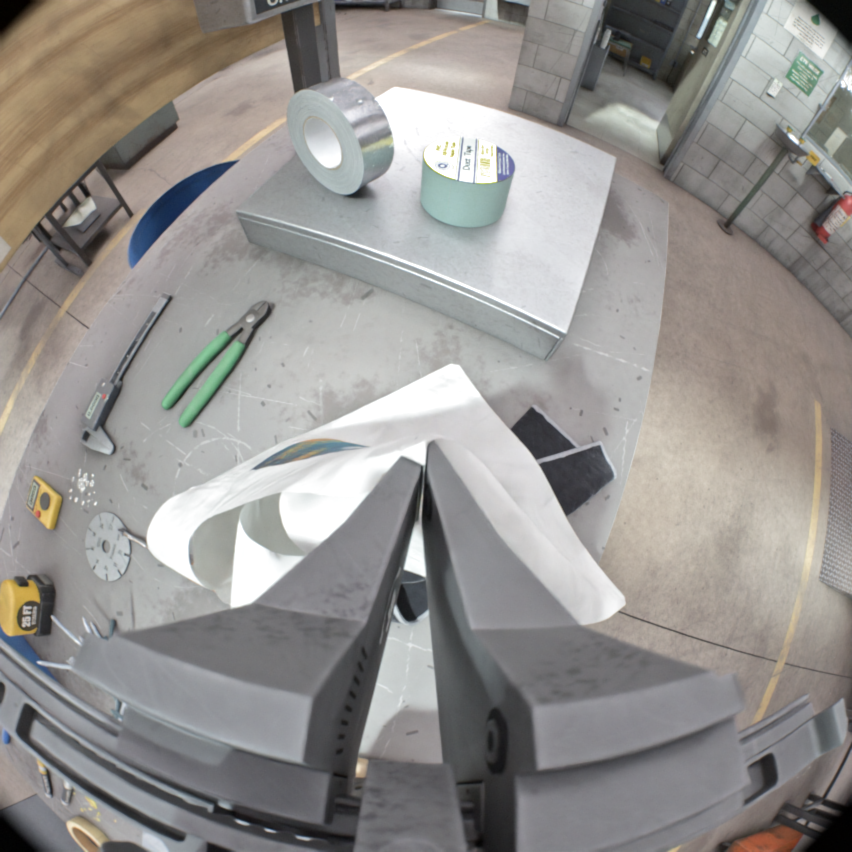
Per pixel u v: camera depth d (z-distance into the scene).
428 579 0.082
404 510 0.069
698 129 1.458
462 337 0.424
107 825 0.173
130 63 0.208
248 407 0.389
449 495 0.075
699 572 1.171
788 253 1.715
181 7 0.194
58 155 0.211
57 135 0.192
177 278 0.443
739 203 1.716
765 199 1.532
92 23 0.113
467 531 0.065
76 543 0.325
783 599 1.113
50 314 1.432
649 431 1.343
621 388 0.414
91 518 0.337
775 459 1.332
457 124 0.461
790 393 1.460
